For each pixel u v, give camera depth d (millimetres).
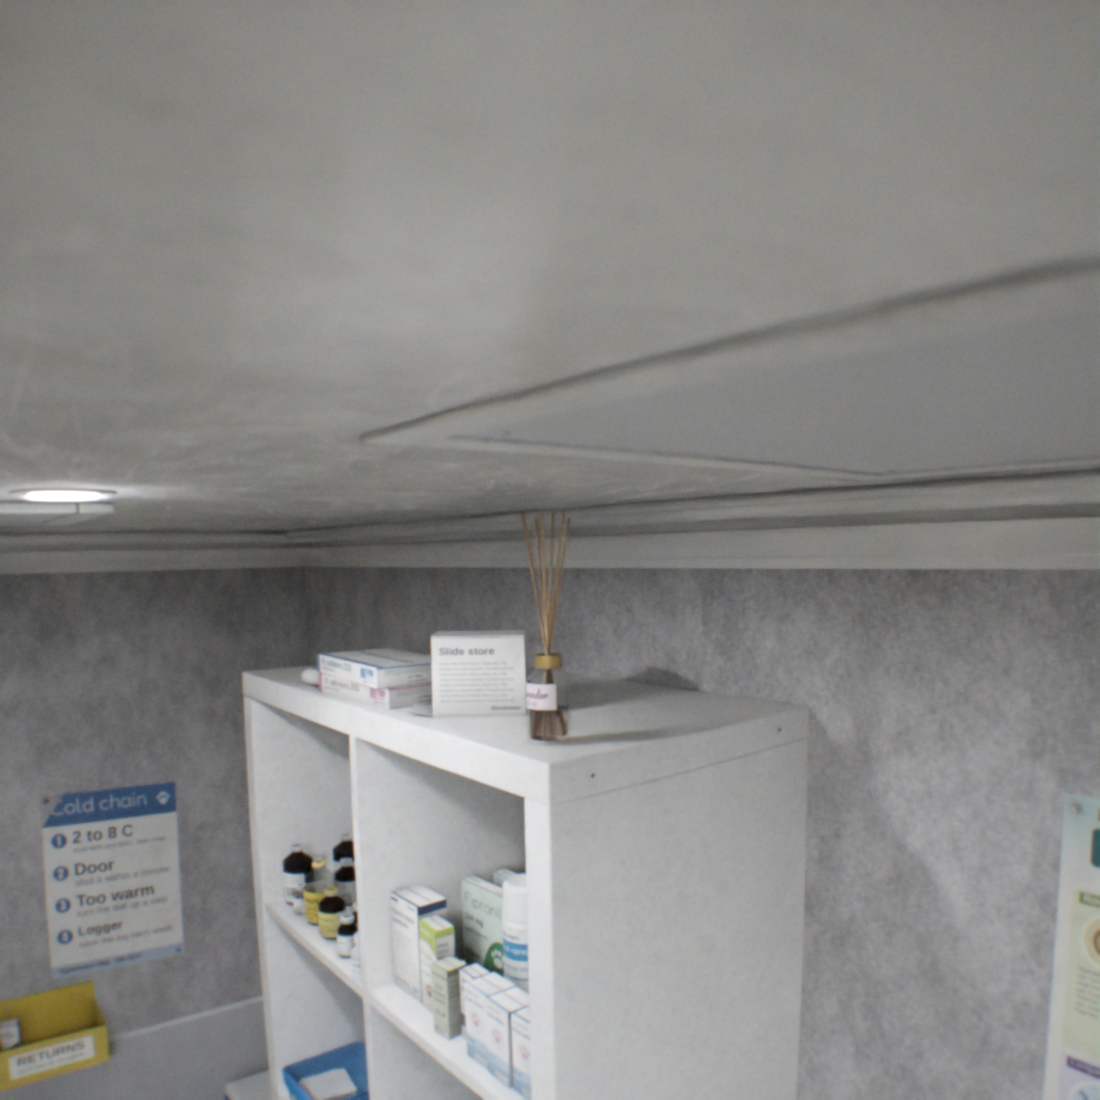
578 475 694
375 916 1066
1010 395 322
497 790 1187
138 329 216
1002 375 284
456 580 1574
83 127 109
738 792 909
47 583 1743
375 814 1070
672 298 206
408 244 165
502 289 197
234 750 1998
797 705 991
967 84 103
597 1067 781
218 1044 1935
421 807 1112
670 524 1116
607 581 1258
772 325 231
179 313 204
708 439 461
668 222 156
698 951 870
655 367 271
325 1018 1401
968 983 824
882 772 911
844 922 945
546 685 812
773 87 106
